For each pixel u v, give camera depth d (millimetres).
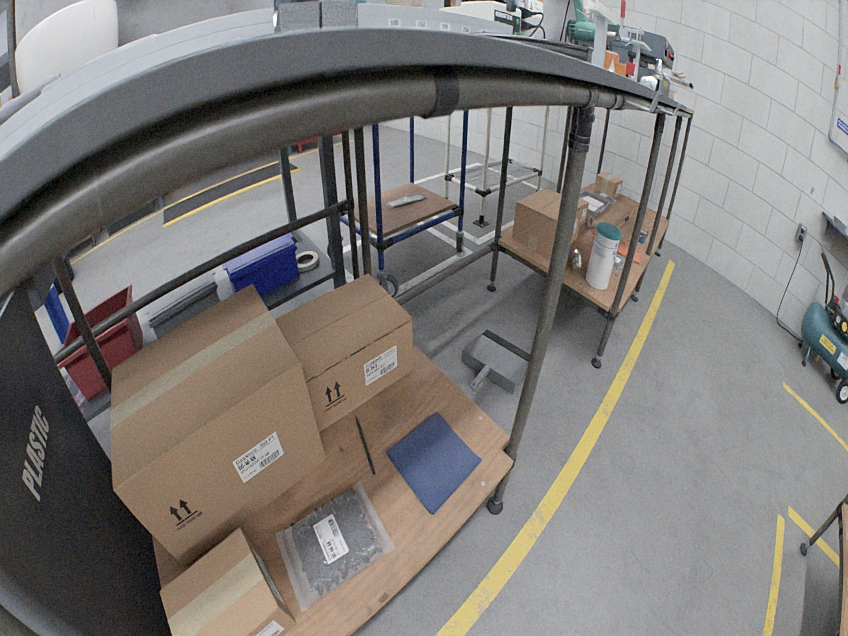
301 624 472
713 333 1395
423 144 3804
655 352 1310
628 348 1334
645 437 1003
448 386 881
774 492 709
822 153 875
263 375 545
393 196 1812
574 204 435
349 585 532
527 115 2889
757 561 572
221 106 124
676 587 627
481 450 743
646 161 2140
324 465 711
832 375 1010
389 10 357
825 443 740
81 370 752
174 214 2557
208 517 519
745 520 687
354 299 884
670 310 1540
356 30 137
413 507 648
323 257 1451
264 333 623
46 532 217
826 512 524
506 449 749
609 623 613
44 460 273
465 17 437
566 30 1107
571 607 663
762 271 1551
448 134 2139
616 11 1843
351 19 326
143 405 474
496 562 771
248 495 581
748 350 1283
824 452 711
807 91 837
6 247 60
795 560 492
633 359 1283
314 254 1433
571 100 325
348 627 477
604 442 1009
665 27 1595
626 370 1239
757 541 618
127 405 468
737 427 960
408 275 1731
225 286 1301
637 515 810
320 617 485
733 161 1540
